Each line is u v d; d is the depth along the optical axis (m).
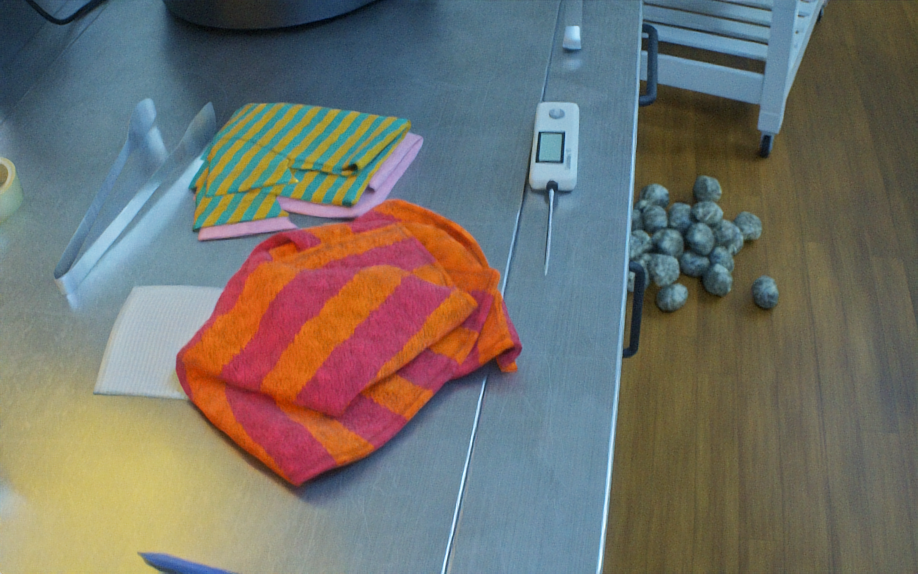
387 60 1.003
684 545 1.578
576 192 0.815
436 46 1.015
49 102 1.014
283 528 0.599
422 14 1.071
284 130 0.893
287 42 1.053
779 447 1.700
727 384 1.820
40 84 1.046
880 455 1.659
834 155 2.308
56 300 0.777
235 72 1.016
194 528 0.604
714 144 2.380
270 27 1.055
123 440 0.663
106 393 0.696
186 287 0.771
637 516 1.630
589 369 0.671
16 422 0.683
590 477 0.605
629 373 1.866
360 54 1.017
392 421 0.643
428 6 1.084
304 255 0.709
